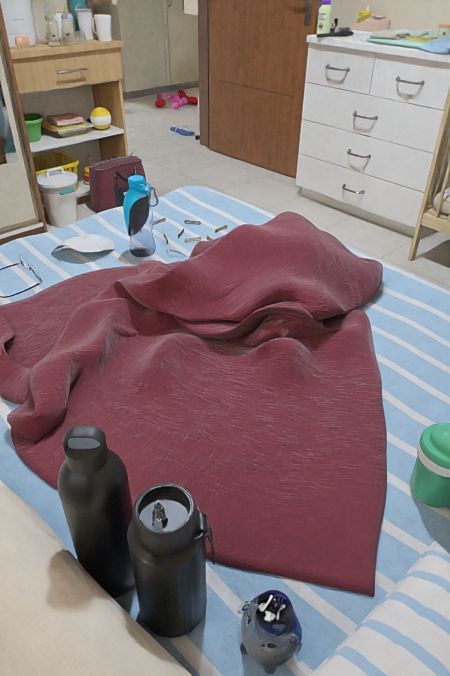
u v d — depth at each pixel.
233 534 0.819
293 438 0.983
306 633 0.707
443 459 0.791
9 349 1.191
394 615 0.621
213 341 1.202
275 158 3.573
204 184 3.432
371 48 2.499
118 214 1.763
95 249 1.532
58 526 0.835
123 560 0.701
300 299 1.170
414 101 2.467
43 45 2.641
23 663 0.546
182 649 0.690
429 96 2.406
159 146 4.078
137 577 0.634
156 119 4.718
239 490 0.887
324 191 3.071
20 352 1.182
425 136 2.494
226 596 0.747
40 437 0.969
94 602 0.610
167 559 0.595
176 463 0.933
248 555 0.791
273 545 0.804
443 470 0.798
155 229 1.715
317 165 3.035
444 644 0.576
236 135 3.744
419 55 2.348
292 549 0.799
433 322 1.300
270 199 3.236
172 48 5.345
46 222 2.939
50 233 1.668
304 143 3.041
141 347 1.195
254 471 0.920
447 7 2.640
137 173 3.031
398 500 0.880
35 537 0.675
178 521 0.601
